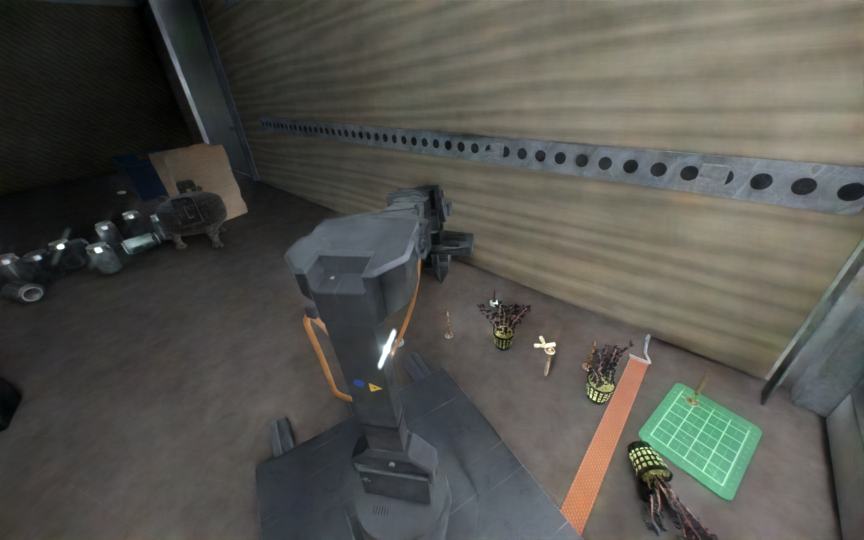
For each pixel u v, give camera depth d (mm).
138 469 572
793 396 607
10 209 2012
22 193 2344
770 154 515
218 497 525
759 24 470
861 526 408
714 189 575
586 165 707
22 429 656
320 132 1413
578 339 775
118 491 542
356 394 296
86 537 488
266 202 1819
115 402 700
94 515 513
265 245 1334
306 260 225
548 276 901
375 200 1342
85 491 546
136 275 1182
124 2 2493
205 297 1030
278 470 522
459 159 951
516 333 805
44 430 651
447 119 922
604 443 560
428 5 820
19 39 2192
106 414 675
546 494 469
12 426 664
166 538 481
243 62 1668
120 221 1696
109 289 1109
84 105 2494
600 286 806
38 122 2356
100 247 1159
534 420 605
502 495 472
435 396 622
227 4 1524
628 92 609
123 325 931
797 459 520
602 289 805
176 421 650
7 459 603
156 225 1402
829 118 461
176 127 2940
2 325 967
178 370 768
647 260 705
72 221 1744
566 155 728
